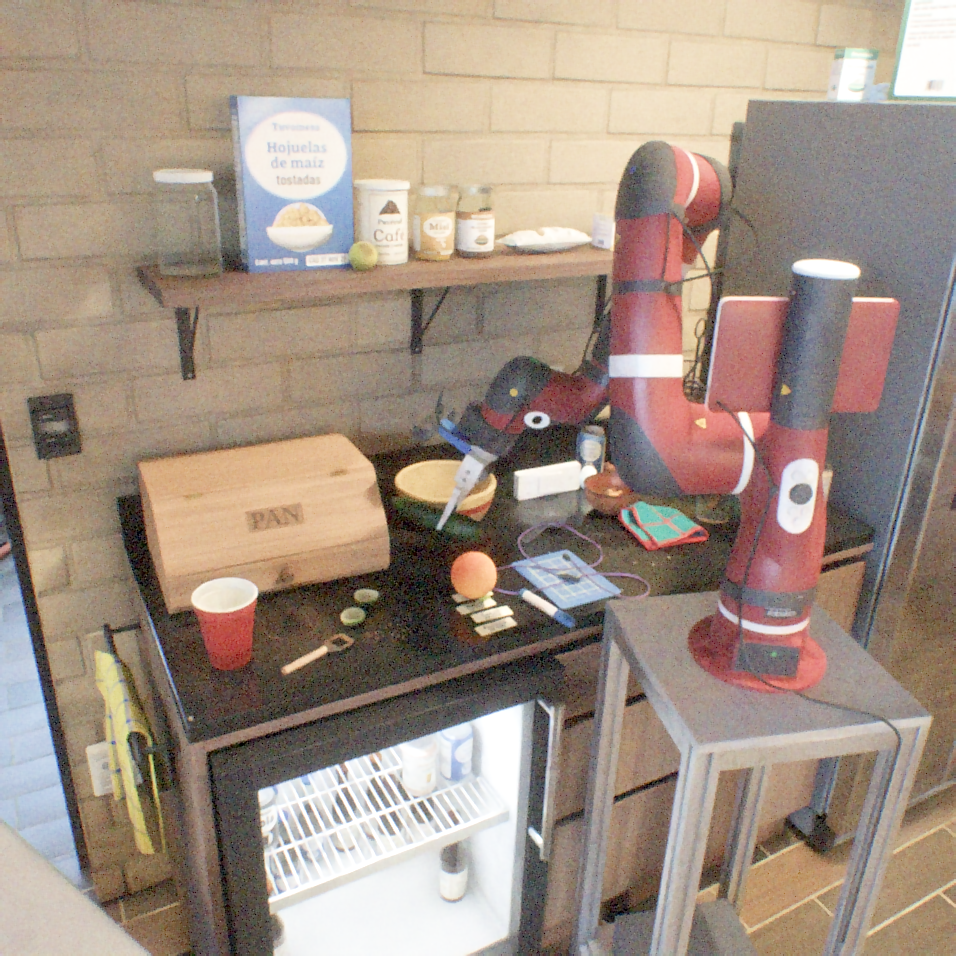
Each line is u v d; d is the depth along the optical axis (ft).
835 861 7.162
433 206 5.819
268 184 4.787
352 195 5.541
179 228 5.111
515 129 5.899
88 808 6.237
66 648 5.719
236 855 4.220
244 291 4.639
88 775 6.139
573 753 5.395
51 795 7.607
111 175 4.838
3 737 8.272
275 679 4.357
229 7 4.822
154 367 5.334
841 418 6.278
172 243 5.123
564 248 5.891
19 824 7.293
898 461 5.918
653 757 5.813
